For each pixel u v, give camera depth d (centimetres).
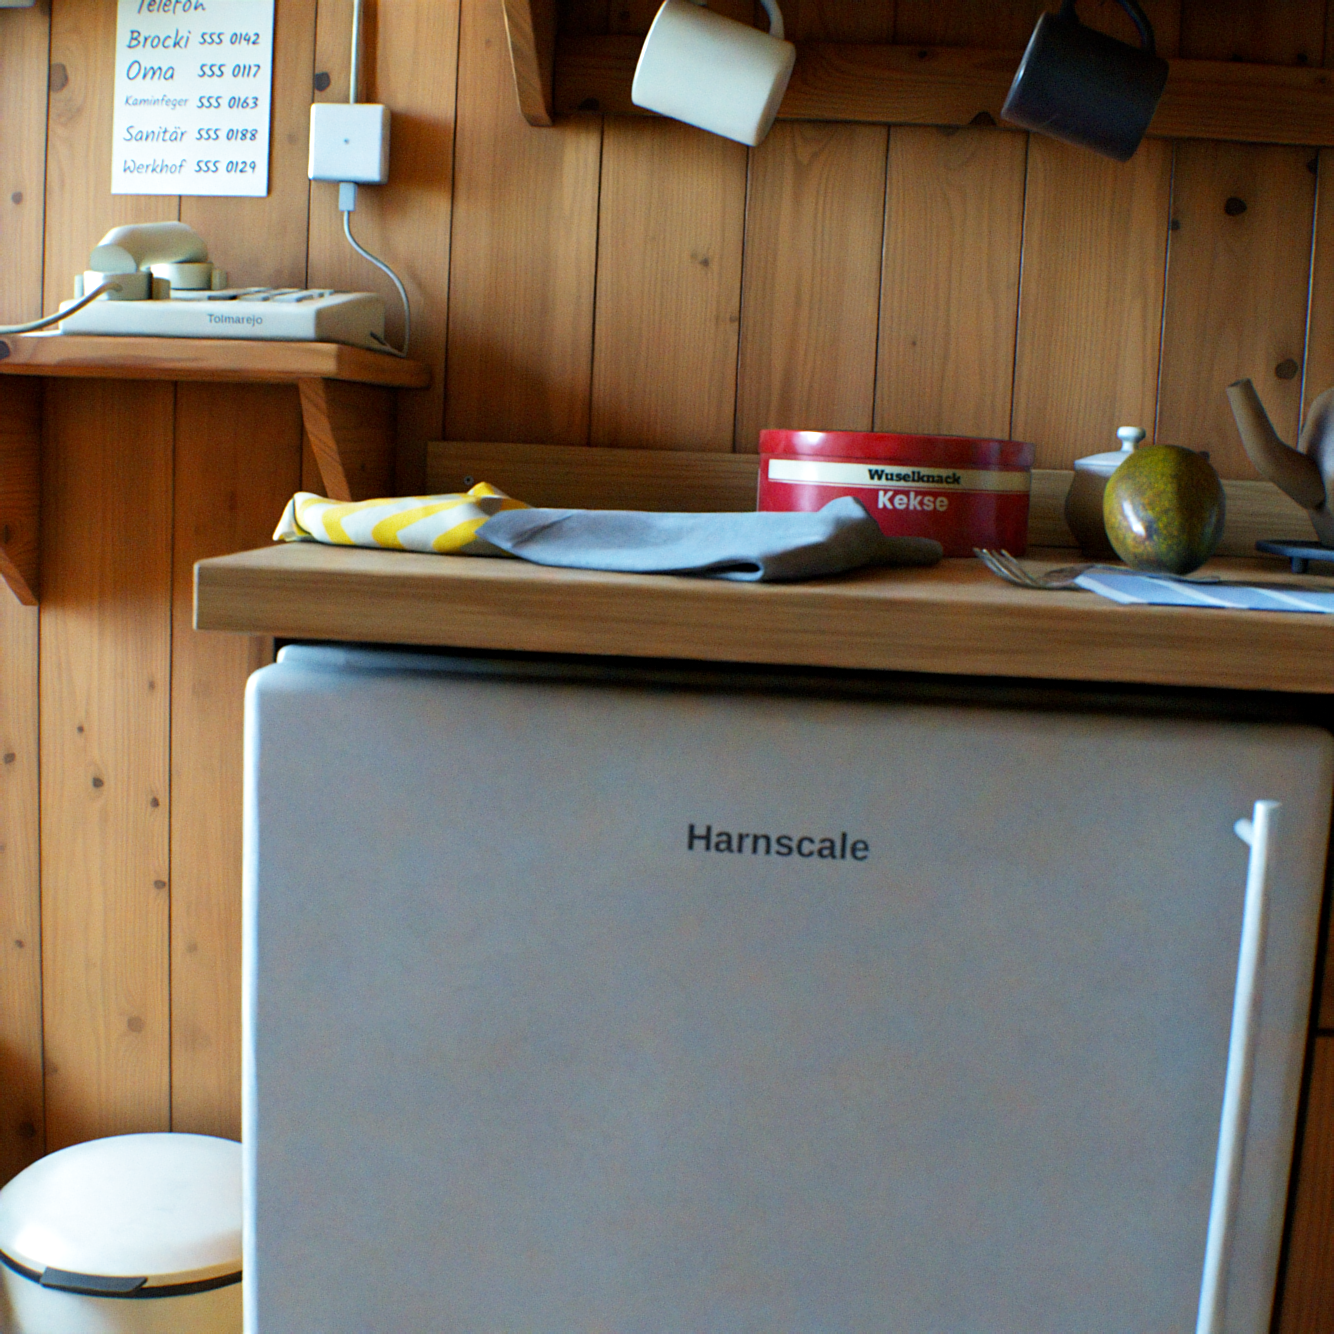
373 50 138.6
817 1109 88.4
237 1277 129.2
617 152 138.3
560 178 138.8
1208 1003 86.3
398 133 139.3
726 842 86.9
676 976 88.0
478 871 88.1
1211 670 82.7
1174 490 100.2
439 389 141.7
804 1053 88.1
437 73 138.5
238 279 141.7
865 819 86.3
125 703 146.9
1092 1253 88.4
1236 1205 83.1
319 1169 90.8
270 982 89.6
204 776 147.3
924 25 135.3
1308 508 121.3
